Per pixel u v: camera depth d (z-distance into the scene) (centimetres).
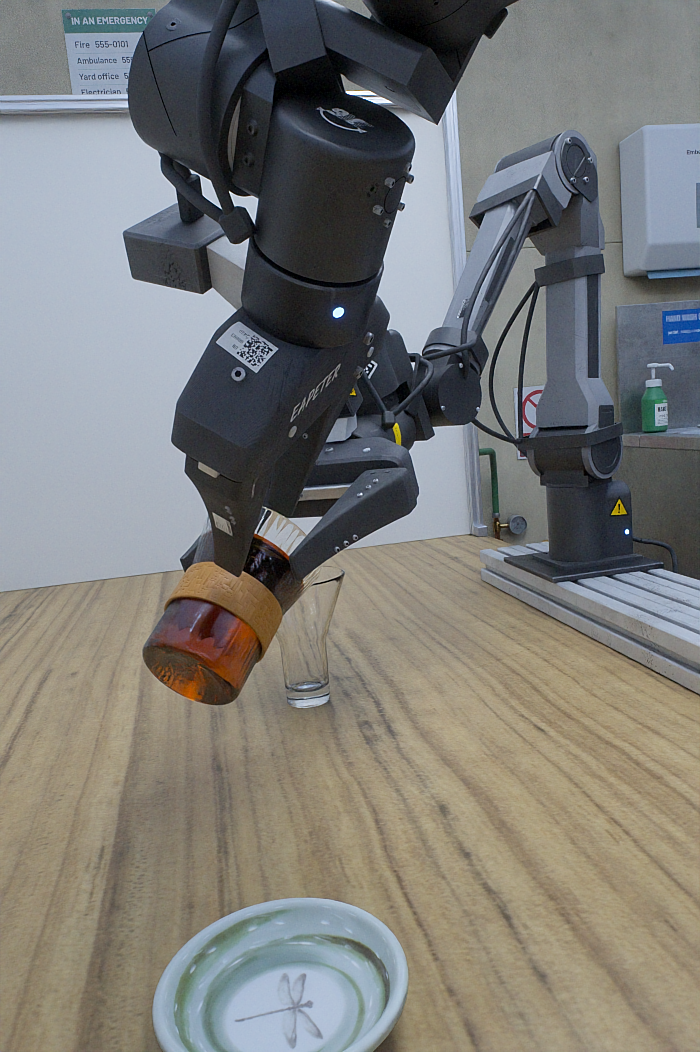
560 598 78.3
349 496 52.1
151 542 125.3
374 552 126.9
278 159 28.4
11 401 118.4
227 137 29.3
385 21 28.0
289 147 27.8
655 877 36.8
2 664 82.1
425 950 33.3
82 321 118.9
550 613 81.0
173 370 122.5
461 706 59.5
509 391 204.1
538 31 192.8
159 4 177.7
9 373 117.8
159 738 58.7
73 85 176.6
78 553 123.3
